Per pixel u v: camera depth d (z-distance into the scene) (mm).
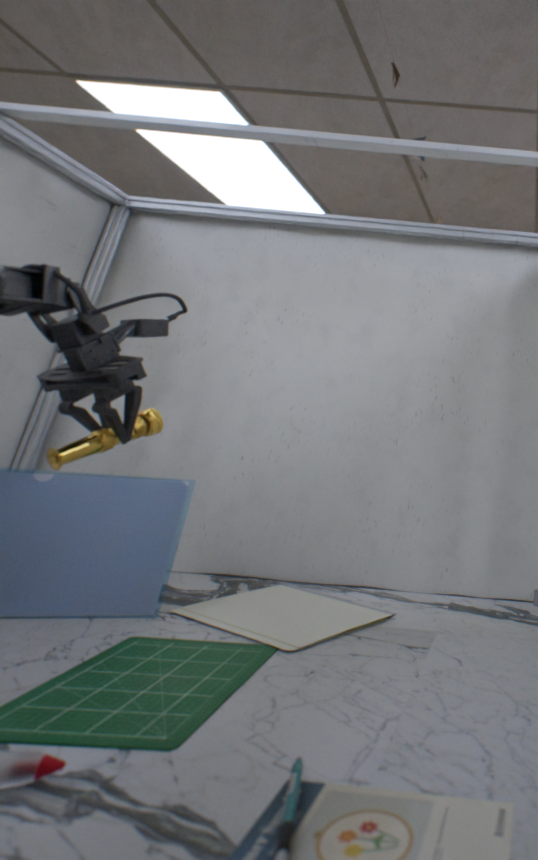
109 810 451
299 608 984
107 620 867
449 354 1367
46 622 837
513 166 2451
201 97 2123
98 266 1372
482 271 1449
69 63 2000
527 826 476
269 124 2286
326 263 1441
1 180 1137
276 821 453
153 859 405
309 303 1405
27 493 886
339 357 1356
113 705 610
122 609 886
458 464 1284
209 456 1264
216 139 2426
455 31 1681
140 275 1405
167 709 612
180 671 708
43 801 455
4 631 790
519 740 617
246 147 2472
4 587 848
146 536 923
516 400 1341
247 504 1245
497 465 1283
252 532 1225
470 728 634
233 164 2644
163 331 785
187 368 1335
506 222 3060
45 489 896
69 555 884
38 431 1237
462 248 1466
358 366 1352
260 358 1351
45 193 1236
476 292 1428
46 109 1076
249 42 1810
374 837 444
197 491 1239
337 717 632
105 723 573
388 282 1430
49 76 2091
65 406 705
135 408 725
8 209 1157
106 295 1383
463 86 1934
